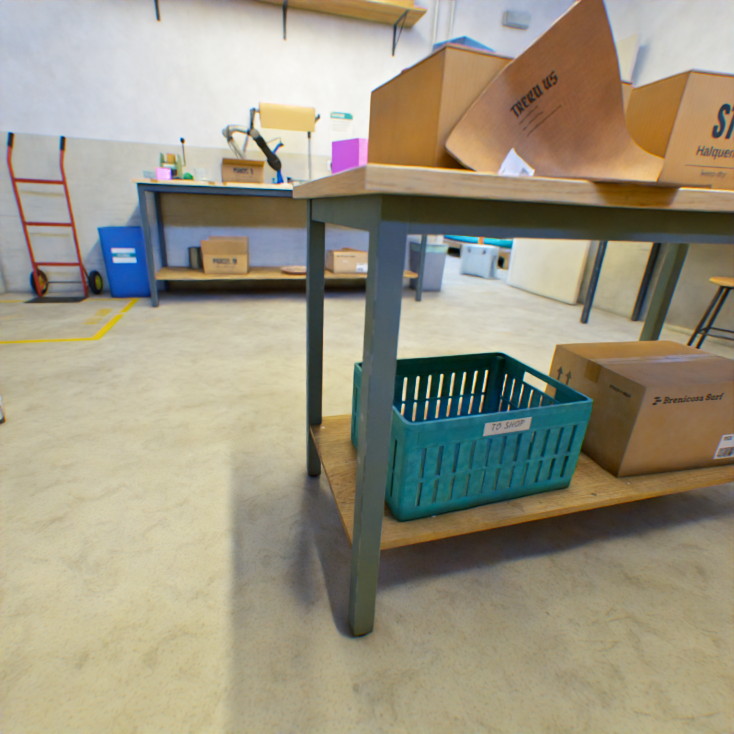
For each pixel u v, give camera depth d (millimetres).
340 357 2179
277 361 2086
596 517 1086
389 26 3385
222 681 676
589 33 503
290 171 3581
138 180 2697
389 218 490
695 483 950
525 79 535
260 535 982
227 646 730
